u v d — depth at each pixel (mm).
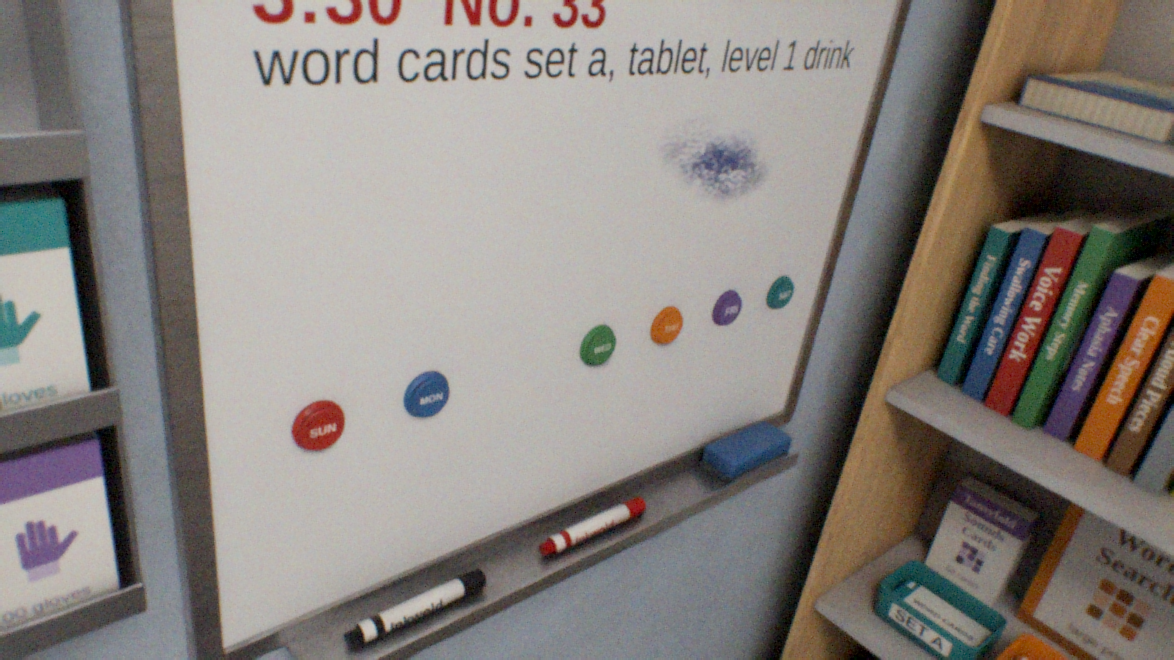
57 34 386
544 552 831
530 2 599
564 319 762
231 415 586
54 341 437
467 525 797
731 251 882
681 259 834
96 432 517
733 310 914
